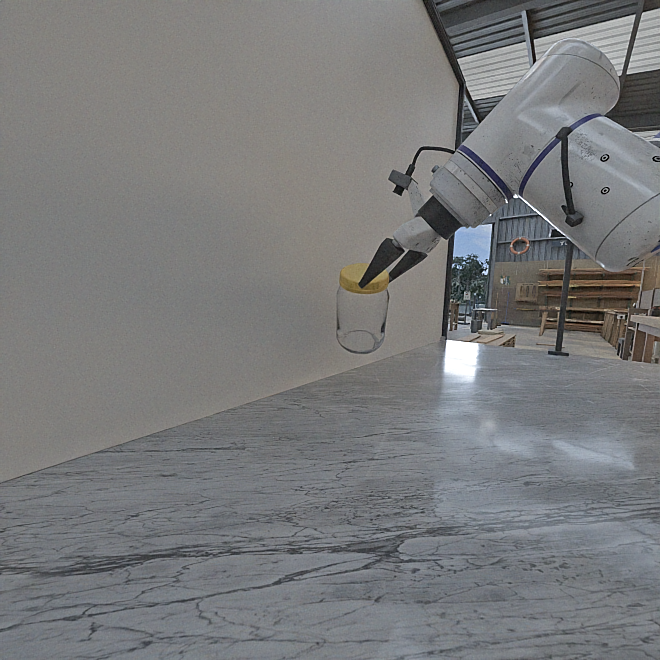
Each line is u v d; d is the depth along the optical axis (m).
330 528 0.224
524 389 0.601
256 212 0.456
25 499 0.242
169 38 0.337
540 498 0.266
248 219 0.445
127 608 0.162
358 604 0.169
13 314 0.258
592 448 0.362
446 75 1.063
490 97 6.753
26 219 0.259
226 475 0.285
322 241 0.589
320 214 0.577
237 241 0.434
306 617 0.161
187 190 0.369
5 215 0.249
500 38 5.125
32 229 0.263
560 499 0.266
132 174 0.321
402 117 0.817
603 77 0.293
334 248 0.623
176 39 0.343
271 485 0.273
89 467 0.290
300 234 0.538
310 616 0.162
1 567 0.183
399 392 0.556
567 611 0.168
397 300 0.899
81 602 0.164
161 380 0.365
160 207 0.346
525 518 0.241
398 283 0.894
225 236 0.417
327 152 0.577
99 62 0.289
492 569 0.194
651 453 0.354
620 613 0.168
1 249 0.249
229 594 0.172
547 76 0.310
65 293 0.285
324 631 0.155
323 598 0.172
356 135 0.650
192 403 0.400
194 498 0.252
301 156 0.522
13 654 0.139
